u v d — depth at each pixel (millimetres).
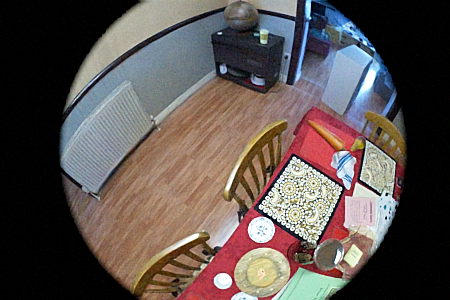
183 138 1815
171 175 1592
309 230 603
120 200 1457
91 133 1102
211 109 2019
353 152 777
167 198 1471
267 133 766
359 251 463
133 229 1307
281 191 701
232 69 2299
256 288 480
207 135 1818
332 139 770
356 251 468
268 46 1534
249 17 1446
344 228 587
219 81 2311
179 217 1377
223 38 1743
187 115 1992
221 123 1895
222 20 1841
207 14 1574
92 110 1117
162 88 1738
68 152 912
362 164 734
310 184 707
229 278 524
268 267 531
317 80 2289
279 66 2008
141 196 1483
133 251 1192
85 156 1112
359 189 667
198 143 1770
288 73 2078
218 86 2250
